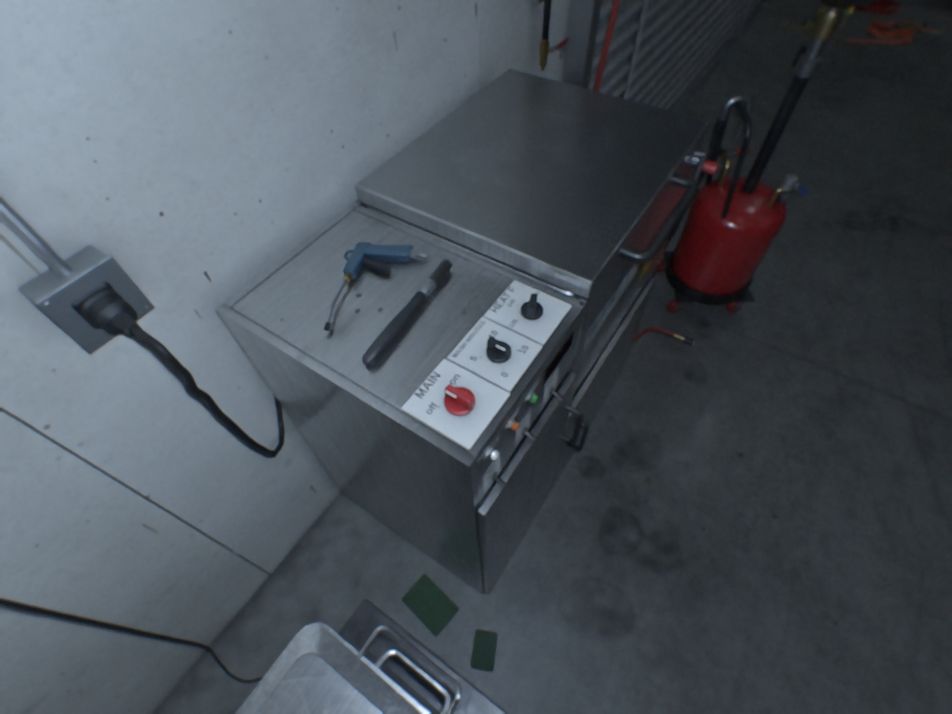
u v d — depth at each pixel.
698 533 1.536
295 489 1.400
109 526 0.918
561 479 1.657
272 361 0.887
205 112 0.736
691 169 1.179
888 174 2.611
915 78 3.222
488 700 0.791
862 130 2.873
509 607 1.429
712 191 1.782
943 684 1.287
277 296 0.876
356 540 1.558
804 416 1.768
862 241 2.307
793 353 1.936
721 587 1.442
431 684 0.616
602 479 1.652
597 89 1.406
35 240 0.598
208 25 0.687
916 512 1.553
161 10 0.634
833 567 1.465
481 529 0.887
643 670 1.326
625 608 1.417
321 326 0.830
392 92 1.040
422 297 0.837
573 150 1.044
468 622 1.409
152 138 0.690
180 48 0.671
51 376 0.716
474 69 1.244
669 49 2.425
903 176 2.596
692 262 1.910
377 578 1.488
